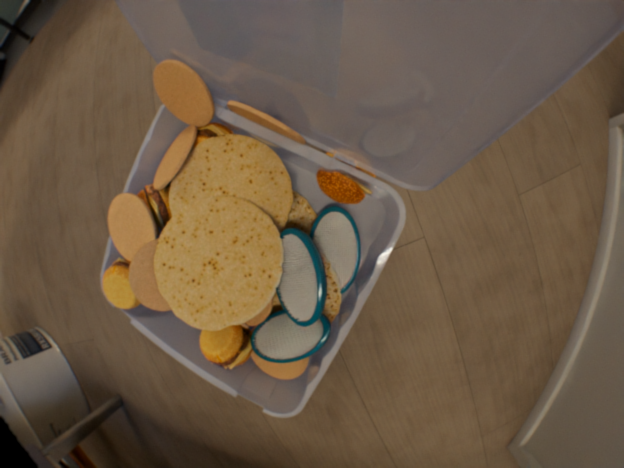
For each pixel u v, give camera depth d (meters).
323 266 0.285
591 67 0.376
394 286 0.357
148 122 0.372
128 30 0.386
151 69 0.378
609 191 0.352
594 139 0.367
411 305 0.356
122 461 0.329
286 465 0.339
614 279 0.302
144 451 0.335
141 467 0.330
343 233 0.323
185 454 0.338
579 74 0.375
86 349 0.350
